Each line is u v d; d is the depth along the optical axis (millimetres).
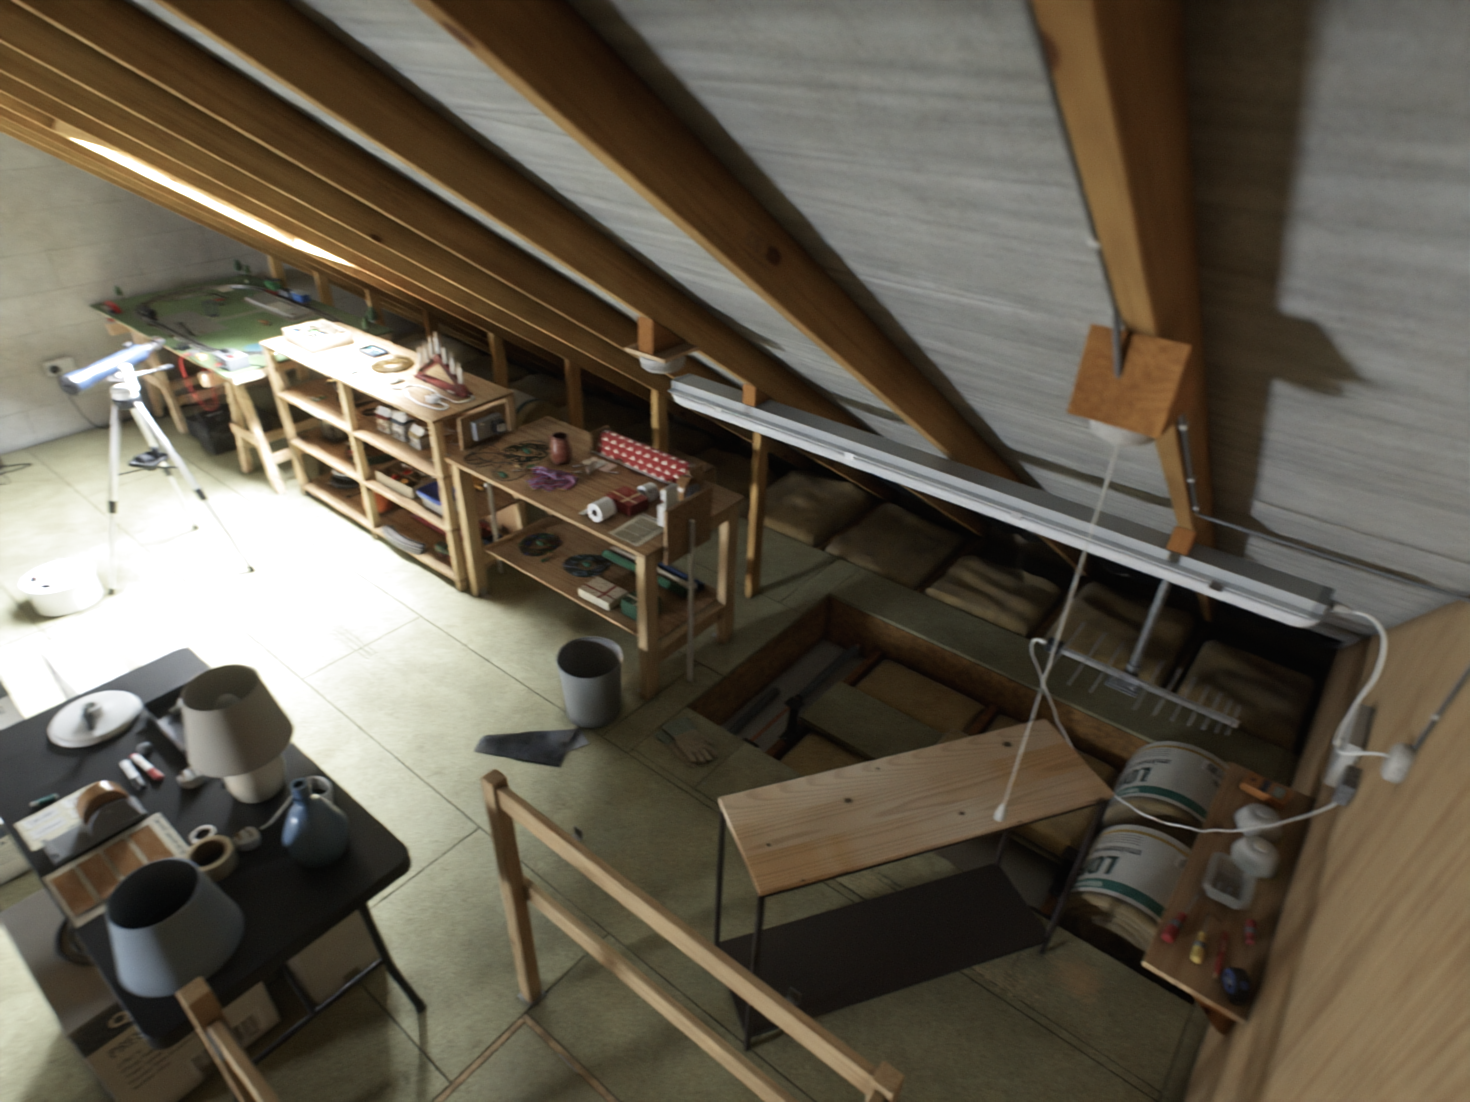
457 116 1421
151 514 4789
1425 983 1065
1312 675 4069
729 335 2310
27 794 2203
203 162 2780
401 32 1147
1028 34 642
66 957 2104
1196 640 4070
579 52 918
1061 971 2640
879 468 2315
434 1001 2524
